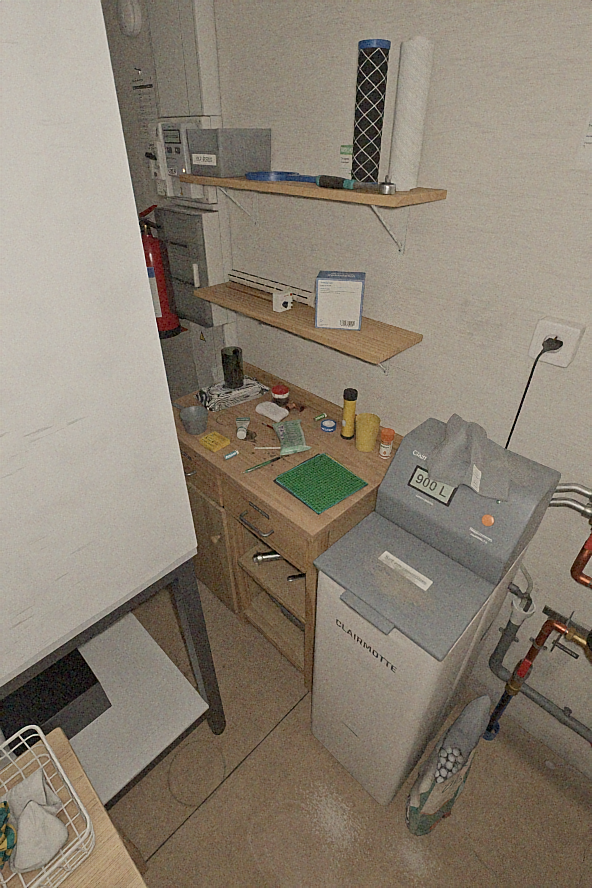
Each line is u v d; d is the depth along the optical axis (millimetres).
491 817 1284
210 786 1349
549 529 1113
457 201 947
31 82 452
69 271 554
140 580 869
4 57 428
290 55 1078
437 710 1120
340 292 1109
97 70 488
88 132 508
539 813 1290
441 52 851
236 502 1323
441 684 940
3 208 477
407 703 942
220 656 1692
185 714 1305
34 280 528
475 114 855
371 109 865
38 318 548
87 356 614
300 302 1318
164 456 790
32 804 672
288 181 1082
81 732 1261
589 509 969
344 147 992
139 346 668
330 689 1197
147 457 764
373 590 908
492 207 904
